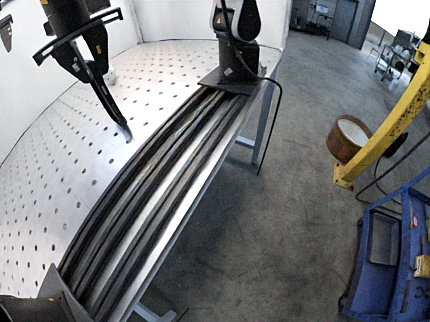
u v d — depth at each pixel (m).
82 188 0.211
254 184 1.114
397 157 1.152
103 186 0.214
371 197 0.950
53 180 0.219
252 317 0.592
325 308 0.550
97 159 0.248
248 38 0.238
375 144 0.695
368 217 0.706
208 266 0.800
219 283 0.735
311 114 1.554
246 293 0.690
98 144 0.271
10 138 0.295
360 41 4.060
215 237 0.908
